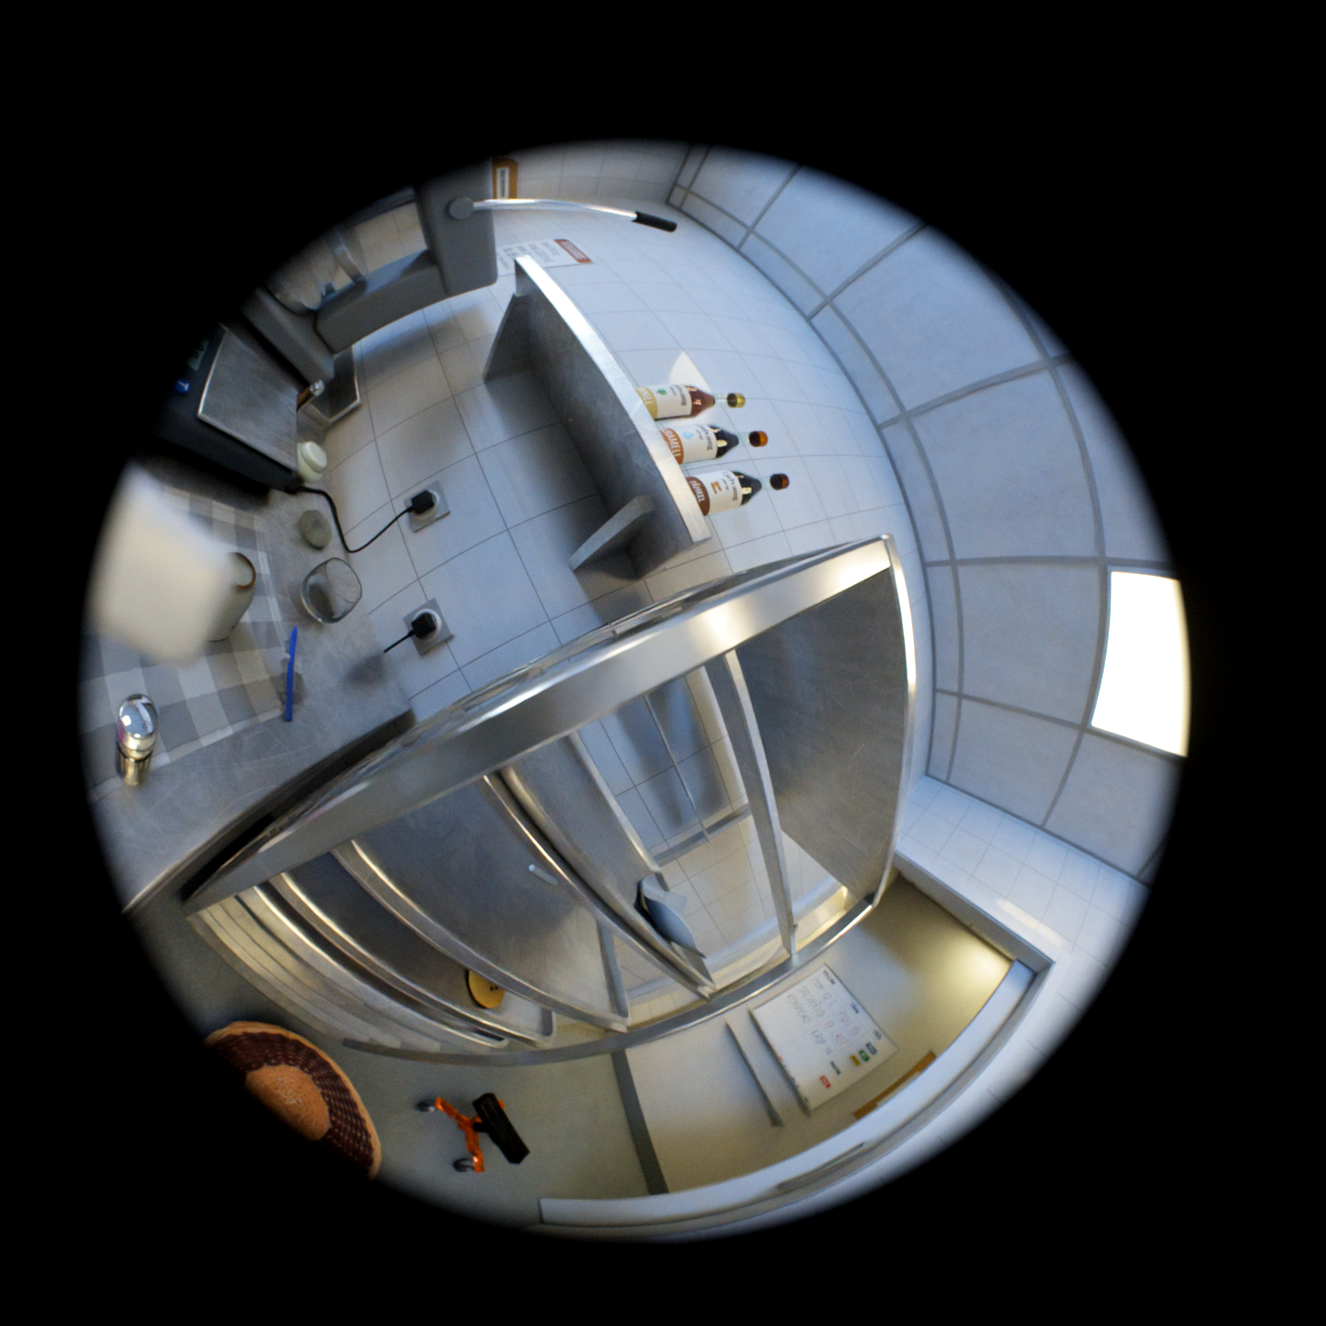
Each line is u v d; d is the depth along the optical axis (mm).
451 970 235
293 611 212
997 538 394
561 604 510
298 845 86
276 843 81
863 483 615
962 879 537
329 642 278
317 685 237
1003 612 477
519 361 337
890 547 138
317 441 234
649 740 606
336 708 262
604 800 497
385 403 298
